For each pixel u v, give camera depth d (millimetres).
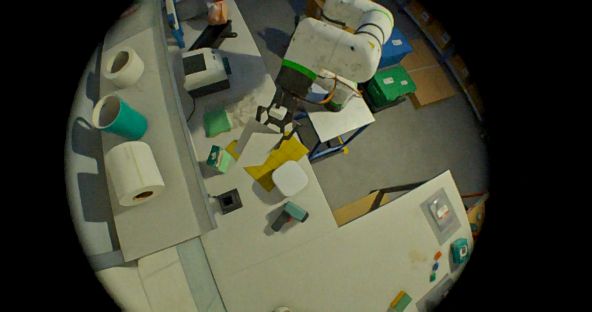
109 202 418
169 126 430
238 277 841
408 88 1704
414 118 2014
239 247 872
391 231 890
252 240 880
